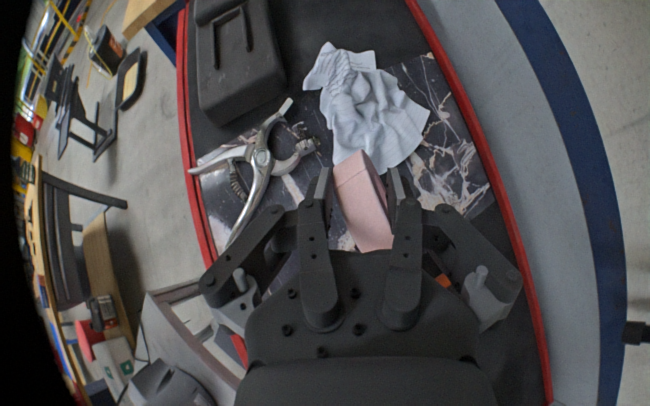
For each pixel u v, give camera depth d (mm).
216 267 74
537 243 324
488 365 277
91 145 789
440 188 330
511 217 322
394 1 397
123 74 1050
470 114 349
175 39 561
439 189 329
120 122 1011
